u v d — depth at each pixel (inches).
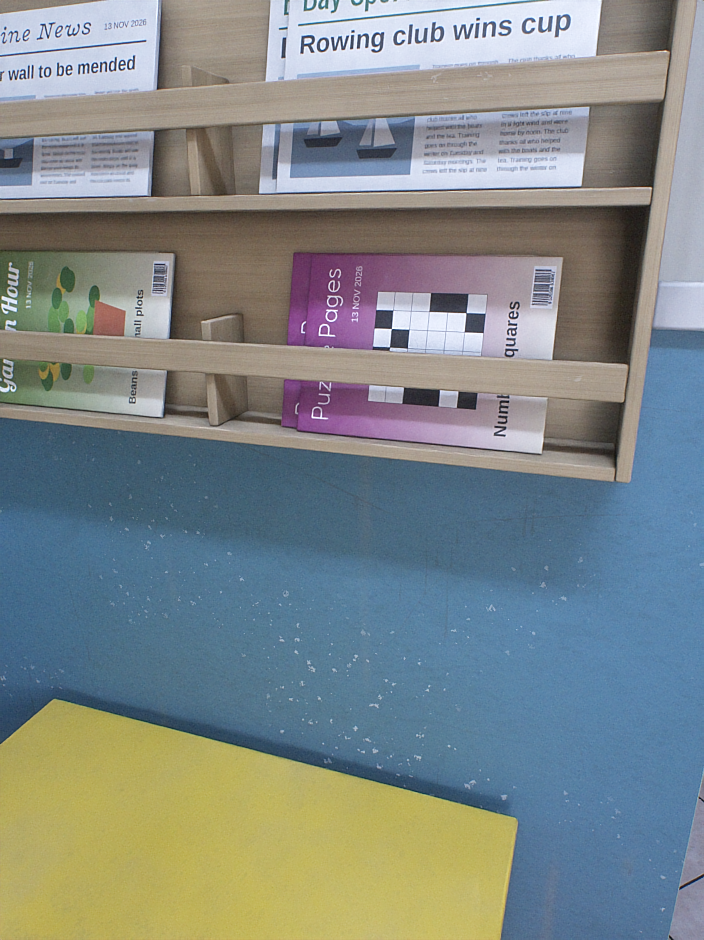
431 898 30.53
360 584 34.70
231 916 29.79
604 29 23.53
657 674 31.01
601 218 25.43
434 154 24.41
